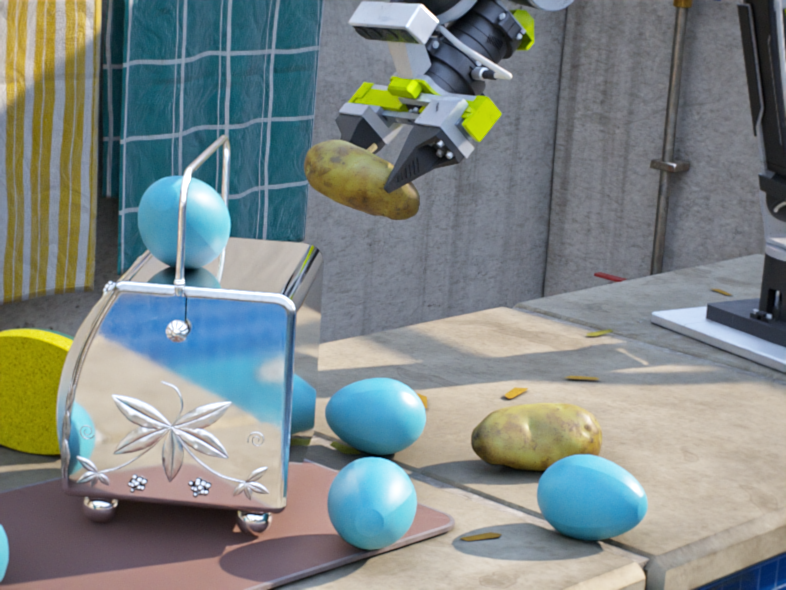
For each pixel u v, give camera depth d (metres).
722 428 1.627
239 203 3.048
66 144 2.792
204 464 1.266
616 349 1.856
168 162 2.928
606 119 3.661
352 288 3.438
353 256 3.423
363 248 3.437
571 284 3.774
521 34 1.697
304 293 1.287
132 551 1.255
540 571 1.282
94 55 2.793
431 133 1.608
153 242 1.262
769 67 1.833
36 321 2.941
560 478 1.334
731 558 1.384
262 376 1.249
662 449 1.560
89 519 1.298
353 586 1.237
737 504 1.441
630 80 3.612
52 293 2.839
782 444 1.594
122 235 2.899
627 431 1.601
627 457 1.534
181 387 1.255
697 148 3.529
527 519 1.389
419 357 1.783
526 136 3.700
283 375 1.248
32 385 1.434
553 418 1.475
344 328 3.445
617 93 3.636
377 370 1.732
